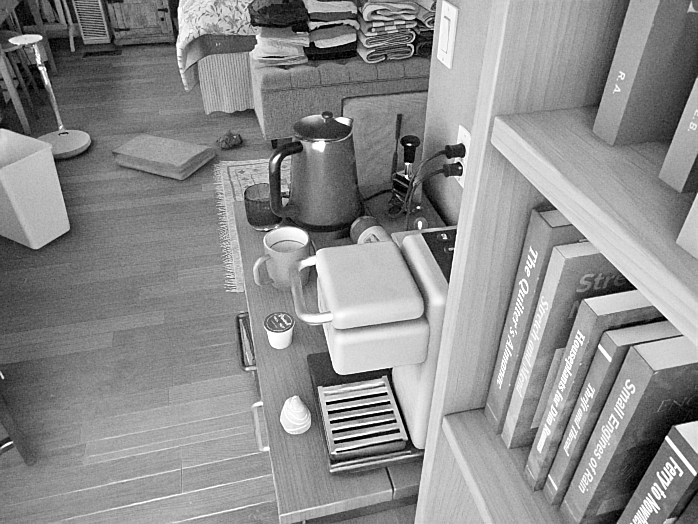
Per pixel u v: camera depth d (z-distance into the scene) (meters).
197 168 3.198
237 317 1.096
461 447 0.542
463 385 0.551
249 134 3.578
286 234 1.069
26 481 1.684
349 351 0.612
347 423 0.769
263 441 1.794
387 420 0.775
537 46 0.355
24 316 2.246
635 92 0.321
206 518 1.595
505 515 0.489
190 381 1.986
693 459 0.338
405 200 1.172
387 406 0.792
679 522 0.367
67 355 2.082
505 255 0.458
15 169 2.350
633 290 0.397
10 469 1.715
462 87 1.109
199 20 3.390
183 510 1.614
